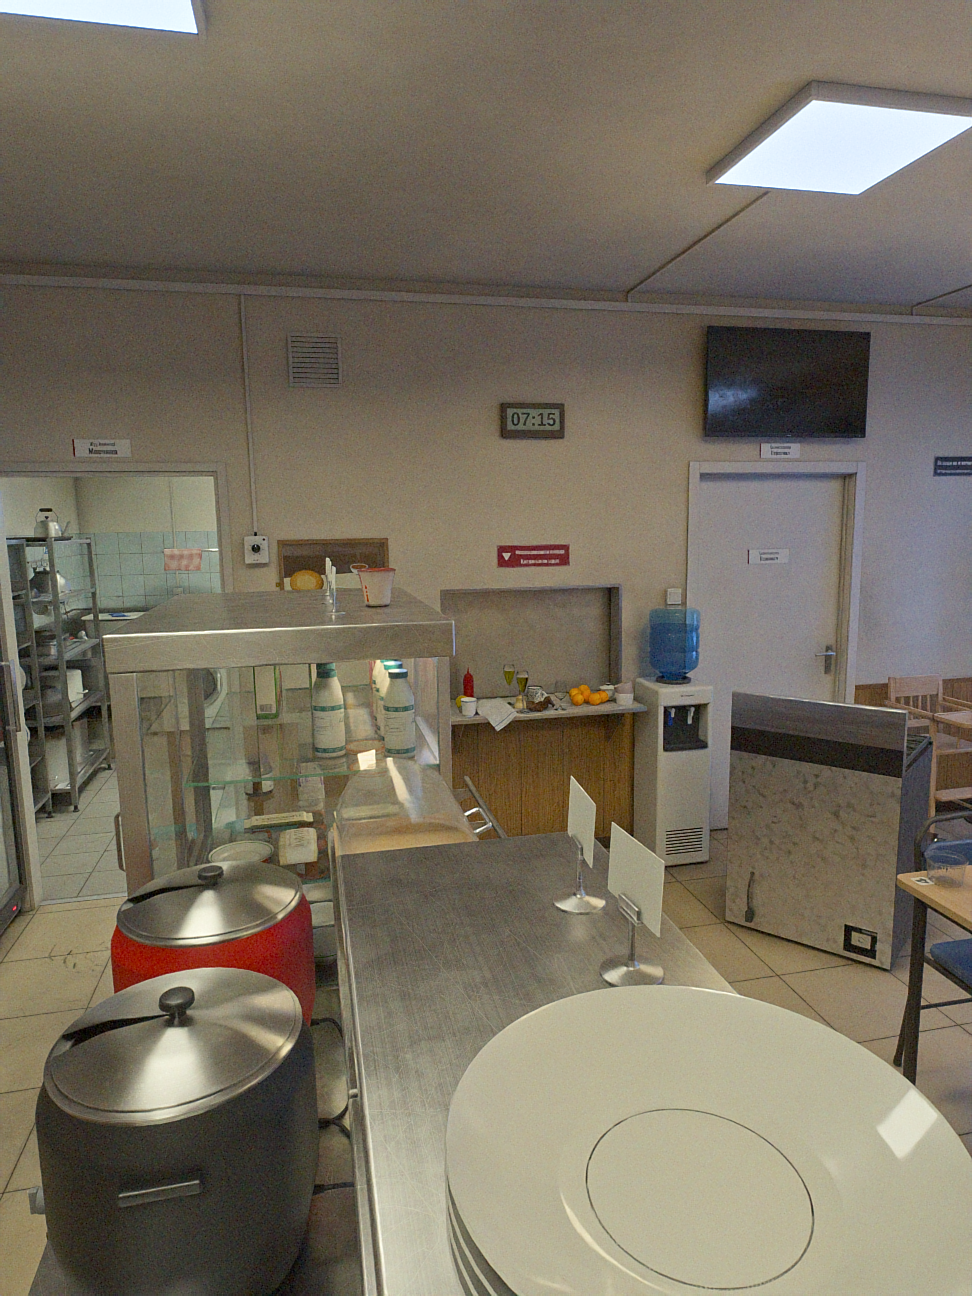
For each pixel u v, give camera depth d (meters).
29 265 3.561
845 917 3.362
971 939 2.617
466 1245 0.309
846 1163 0.359
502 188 2.846
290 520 3.957
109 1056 0.965
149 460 3.780
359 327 3.901
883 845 3.232
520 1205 0.332
